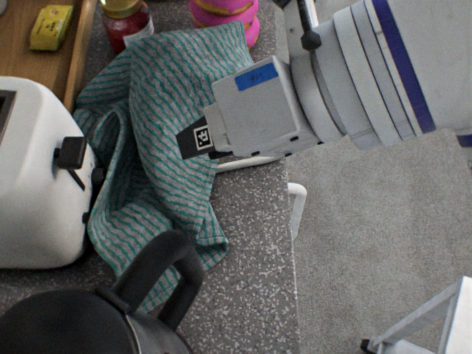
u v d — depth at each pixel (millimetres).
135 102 580
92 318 313
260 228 588
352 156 1666
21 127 449
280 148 340
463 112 280
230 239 583
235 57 596
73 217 515
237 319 534
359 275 1455
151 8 791
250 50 735
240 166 622
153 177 567
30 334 308
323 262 1481
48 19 748
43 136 454
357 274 1457
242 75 306
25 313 317
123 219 571
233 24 615
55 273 570
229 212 601
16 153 434
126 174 618
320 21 1999
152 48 586
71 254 540
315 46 296
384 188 1599
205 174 603
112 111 593
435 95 273
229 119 310
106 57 741
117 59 639
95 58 741
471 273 1443
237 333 527
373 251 1492
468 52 257
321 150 1684
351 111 290
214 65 574
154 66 571
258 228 588
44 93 471
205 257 567
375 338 1264
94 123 640
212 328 531
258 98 302
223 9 642
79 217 531
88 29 752
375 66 275
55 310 317
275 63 297
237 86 307
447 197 1573
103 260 576
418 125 291
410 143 1683
